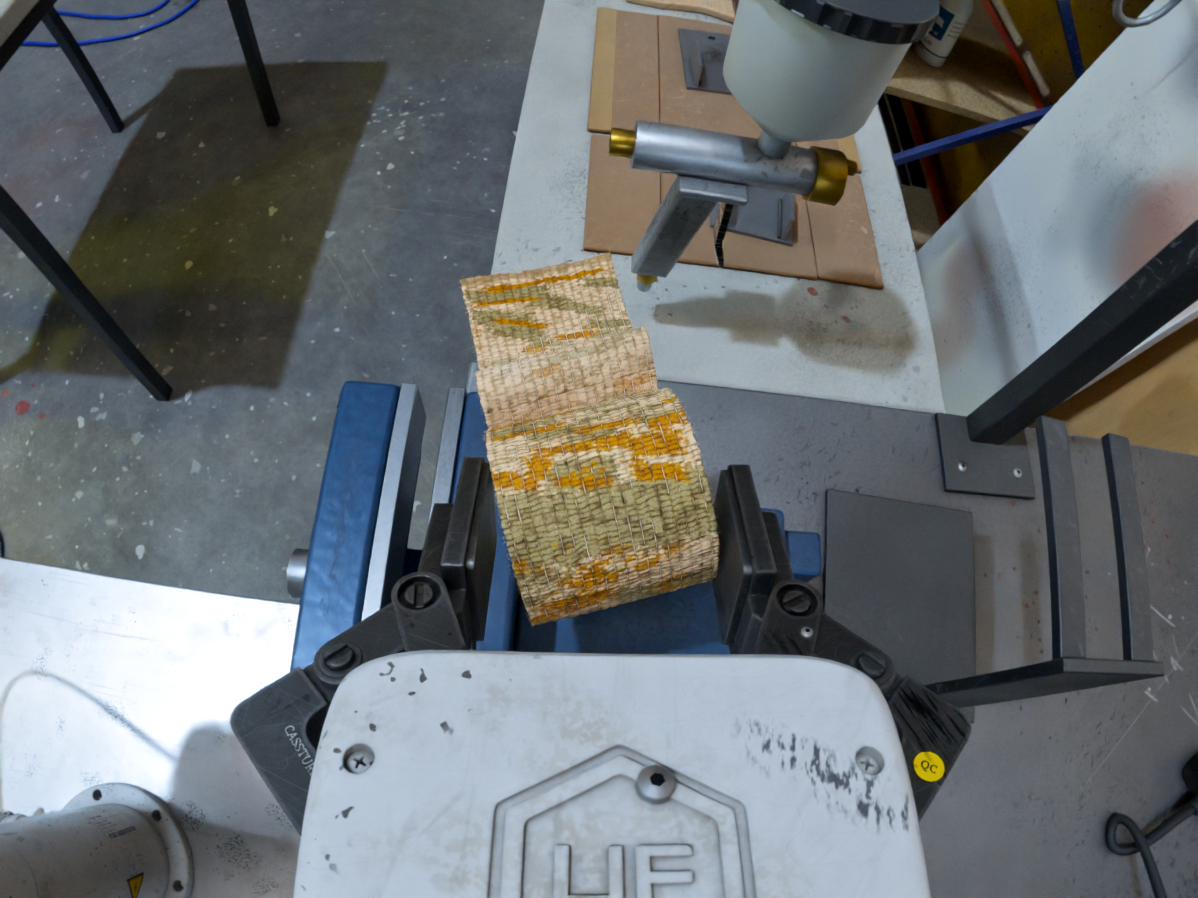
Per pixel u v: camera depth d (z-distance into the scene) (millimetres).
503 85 1714
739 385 585
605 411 183
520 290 226
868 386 600
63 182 1476
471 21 1820
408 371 1370
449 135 1624
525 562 166
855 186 689
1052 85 1145
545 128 676
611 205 637
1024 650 409
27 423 1229
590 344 200
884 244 669
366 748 105
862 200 682
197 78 1652
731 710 111
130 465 1229
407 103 1658
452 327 1418
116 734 453
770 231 642
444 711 109
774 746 106
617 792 100
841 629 150
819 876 89
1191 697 407
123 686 468
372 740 104
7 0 652
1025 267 956
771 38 300
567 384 198
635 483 168
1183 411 720
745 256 631
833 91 312
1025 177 954
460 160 1595
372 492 246
